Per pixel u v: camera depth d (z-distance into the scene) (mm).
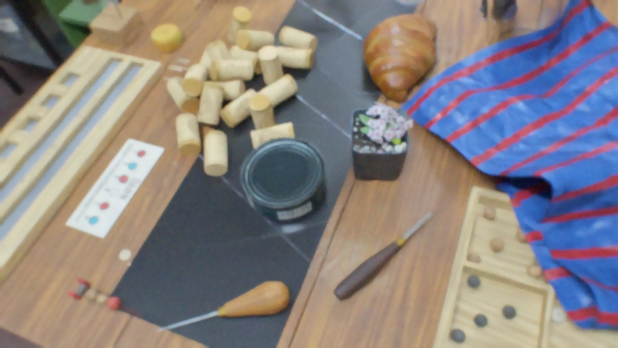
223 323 416
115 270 458
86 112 566
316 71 587
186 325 418
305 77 583
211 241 464
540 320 387
